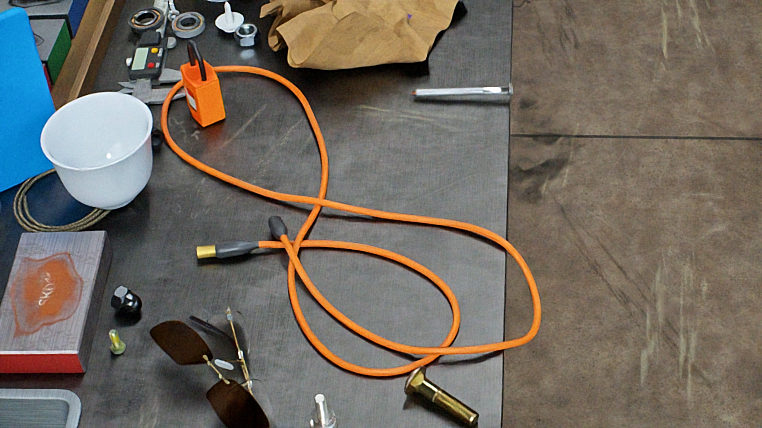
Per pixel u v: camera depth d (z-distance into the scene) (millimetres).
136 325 958
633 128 2296
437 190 1051
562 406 1884
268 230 1024
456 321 950
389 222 1027
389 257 998
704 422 1859
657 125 2300
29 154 1052
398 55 1141
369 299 973
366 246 1003
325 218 1032
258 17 1216
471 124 1105
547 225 2136
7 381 922
